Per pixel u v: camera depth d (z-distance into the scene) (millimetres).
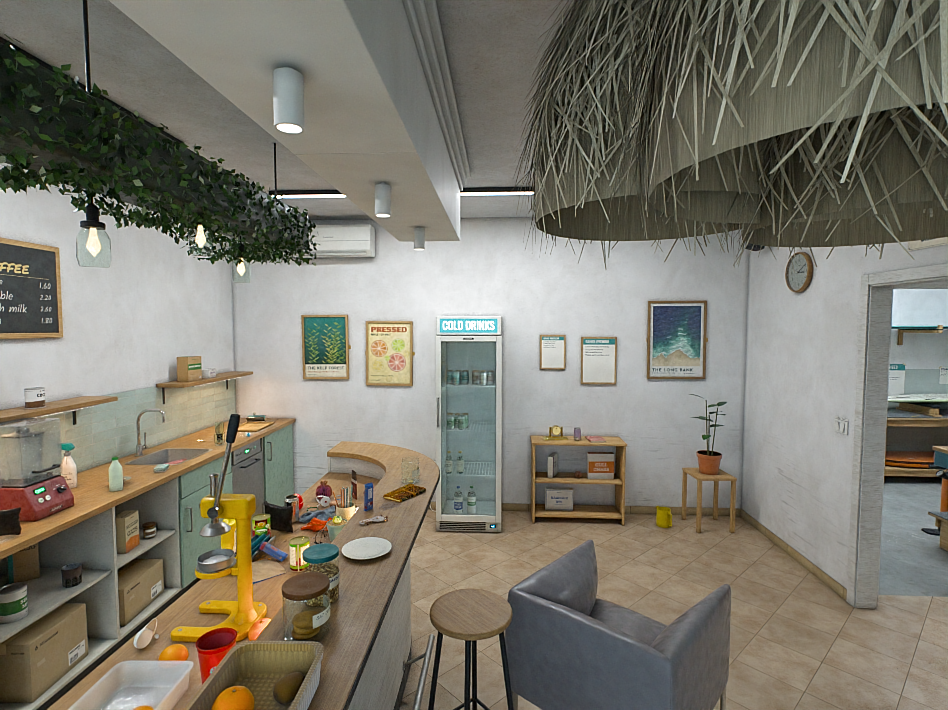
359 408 4975
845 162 685
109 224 3413
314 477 5043
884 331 3136
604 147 800
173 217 1828
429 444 4955
